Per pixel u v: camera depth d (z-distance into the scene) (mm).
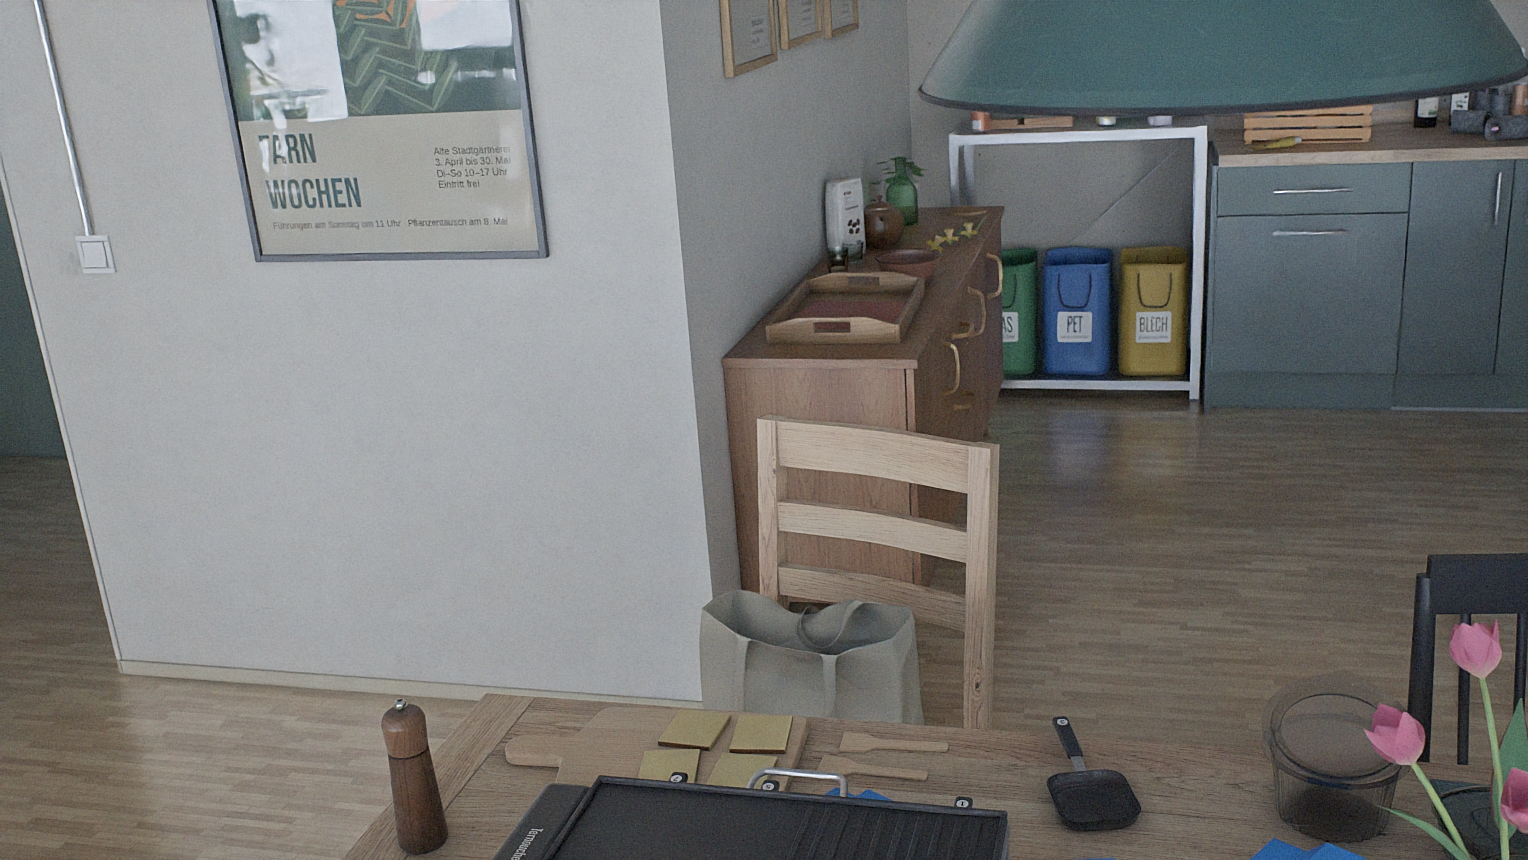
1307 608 3605
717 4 3142
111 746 3360
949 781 1662
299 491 3386
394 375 3213
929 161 5598
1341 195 4709
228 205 3177
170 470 3463
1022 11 934
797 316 3485
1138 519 4210
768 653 2083
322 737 3332
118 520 3556
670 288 2974
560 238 2999
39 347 5335
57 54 3160
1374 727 1103
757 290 3501
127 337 3365
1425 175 4624
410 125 2987
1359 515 4128
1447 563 1810
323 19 2958
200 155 3153
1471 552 3846
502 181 2976
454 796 1704
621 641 3295
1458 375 4865
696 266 3038
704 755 1718
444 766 1769
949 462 2153
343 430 3297
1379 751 1095
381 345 3196
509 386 3148
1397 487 4304
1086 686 3313
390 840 1626
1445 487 4279
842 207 4061
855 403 3179
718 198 3179
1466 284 4701
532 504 3234
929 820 1398
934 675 3411
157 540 3546
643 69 2833
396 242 3087
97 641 3908
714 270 3161
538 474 3203
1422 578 1827
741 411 3256
